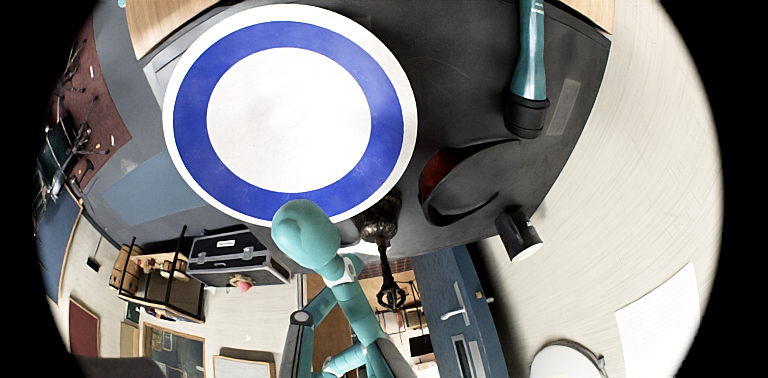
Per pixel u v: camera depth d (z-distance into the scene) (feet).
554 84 0.616
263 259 4.519
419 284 4.858
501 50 0.522
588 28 0.370
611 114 0.616
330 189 0.675
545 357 1.186
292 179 0.666
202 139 0.434
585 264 0.970
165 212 4.428
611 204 0.742
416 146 0.805
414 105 0.429
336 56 0.373
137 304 3.240
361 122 0.548
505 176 1.036
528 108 0.556
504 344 2.069
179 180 3.807
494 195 1.155
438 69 0.575
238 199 0.585
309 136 0.638
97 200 2.950
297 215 0.245
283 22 0.257
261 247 4.729
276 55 0.366
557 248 1.276
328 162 0.657
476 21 0.448
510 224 1.147
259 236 1.108
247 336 4.483
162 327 4.162
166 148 3.104
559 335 1.137
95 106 1.275
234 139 0.523
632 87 0.398
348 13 0.414
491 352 1.523
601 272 0.811
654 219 0.412
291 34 0.300
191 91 0.309
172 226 4.970
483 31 0.473
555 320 1.228
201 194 0.497
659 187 0.369
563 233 1.204
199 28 0.313
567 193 1.130
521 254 1.307
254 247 4.738
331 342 9.940
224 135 0.490
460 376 2.254
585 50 0.460
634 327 0.409
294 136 0.635
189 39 0.323
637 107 0.414
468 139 0.812
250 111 0.508
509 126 0.659
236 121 0.495
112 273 3.813
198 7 0.261
